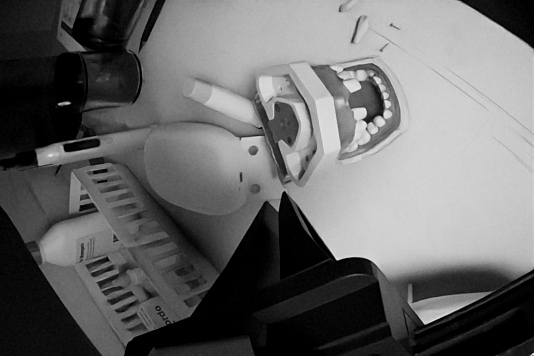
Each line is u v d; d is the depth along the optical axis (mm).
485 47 215
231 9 347
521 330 69
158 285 375
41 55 1069
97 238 468
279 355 81
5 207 602
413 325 88
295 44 310
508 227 225
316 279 83
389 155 276
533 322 65
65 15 570
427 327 84
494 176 227
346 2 267
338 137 208
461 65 229
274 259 149
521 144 212
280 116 235
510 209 223
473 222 242
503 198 225
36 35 1163
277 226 162
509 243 226
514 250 224
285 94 236
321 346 76
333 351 75
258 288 134
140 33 449
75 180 479
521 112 208
